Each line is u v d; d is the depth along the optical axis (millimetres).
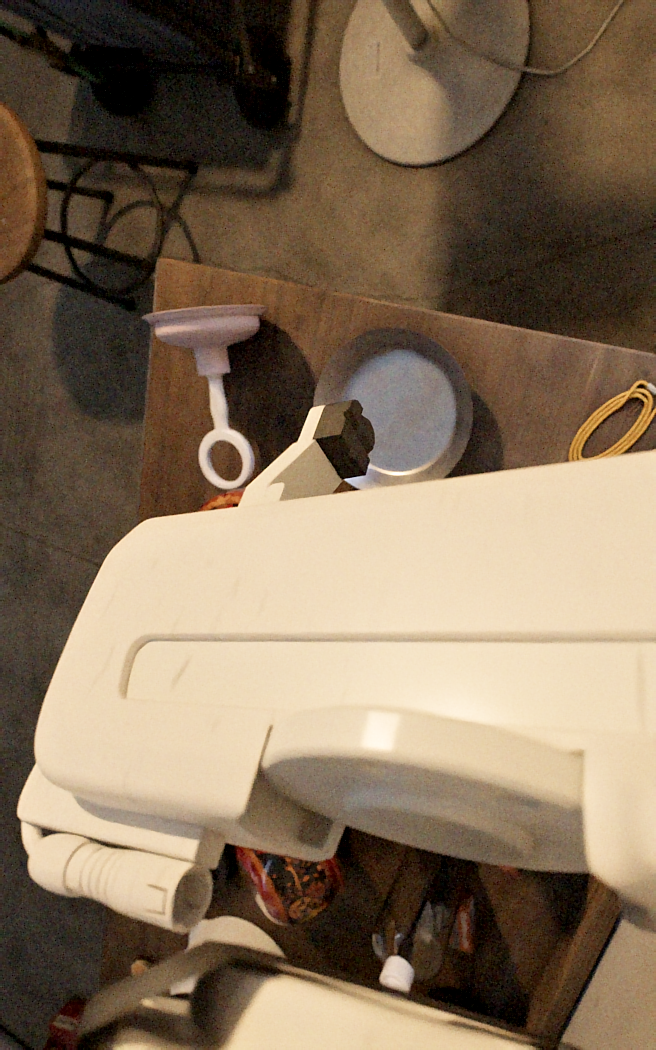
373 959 768
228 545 147
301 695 114
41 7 1149
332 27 1345
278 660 122
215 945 85
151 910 113
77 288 1523
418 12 1230
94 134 1648
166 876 115
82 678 141
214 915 871
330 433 173
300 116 1420
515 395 532
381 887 733
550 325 1318
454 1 1204
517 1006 696
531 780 79
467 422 521
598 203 1228
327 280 1491
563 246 1271
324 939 794
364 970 779
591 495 109
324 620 120
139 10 990
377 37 1278
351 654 115
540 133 1238
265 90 1349
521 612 101
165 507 721
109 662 140
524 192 1276
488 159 1287
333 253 1469
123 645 142
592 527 105
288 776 104
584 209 1240
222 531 152
